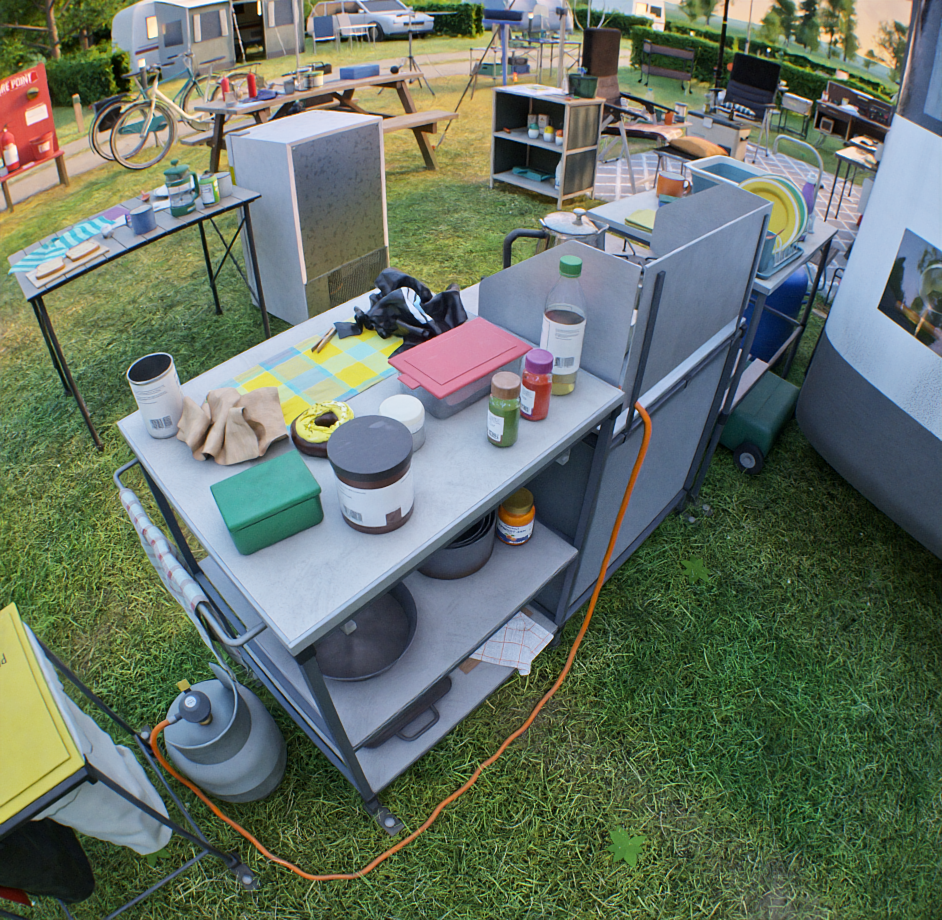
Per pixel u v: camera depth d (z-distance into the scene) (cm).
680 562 168.7
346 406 85.3
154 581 161.7
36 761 60.8
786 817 110.6
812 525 177.7
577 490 114.6
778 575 163.4
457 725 125.5
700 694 137.9
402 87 388.6
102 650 143.2
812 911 93.9
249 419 78.3
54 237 183.7
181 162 483.5
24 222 420.6
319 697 73.4
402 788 123.9
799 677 139.9
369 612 109.3
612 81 366.4
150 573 163.6
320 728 94.1
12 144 414.2
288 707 125.9
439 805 120.1
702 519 180.2
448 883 107.6
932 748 117.3
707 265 97.3
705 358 123.5
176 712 108.4
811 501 184.4
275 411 86.4
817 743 125.6
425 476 80.4
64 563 164.2
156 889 99.7
